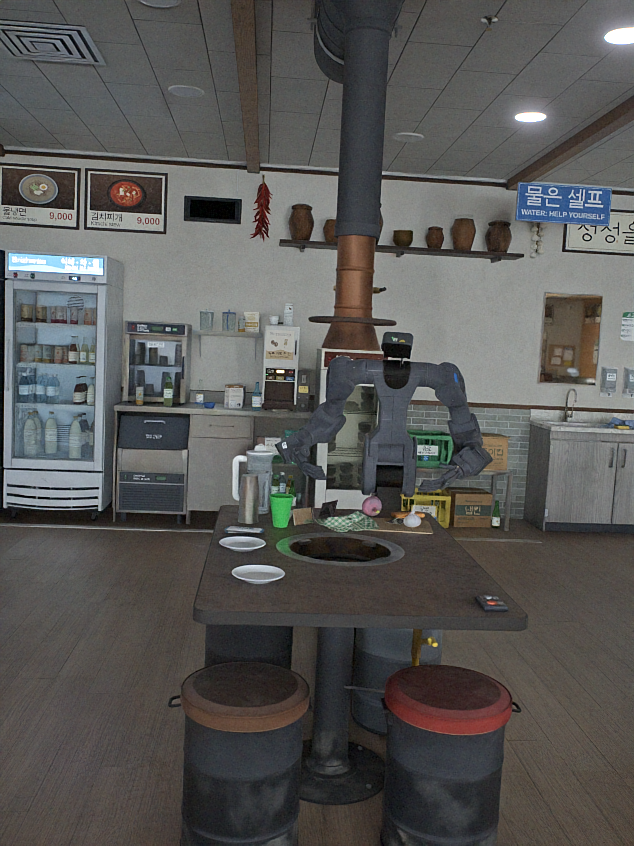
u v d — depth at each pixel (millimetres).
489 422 6415
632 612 4227
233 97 4430
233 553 2309
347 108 2258
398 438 3263
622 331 6416
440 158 5590
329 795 2341
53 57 3884
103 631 3579
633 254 6338
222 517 2773
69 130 5330
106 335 5504
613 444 6012
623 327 6413
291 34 3490
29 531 5303
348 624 1834
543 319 6342
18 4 3313
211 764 1944
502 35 3384
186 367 5806
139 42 3674
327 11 2444
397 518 2863
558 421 6439
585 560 5273
